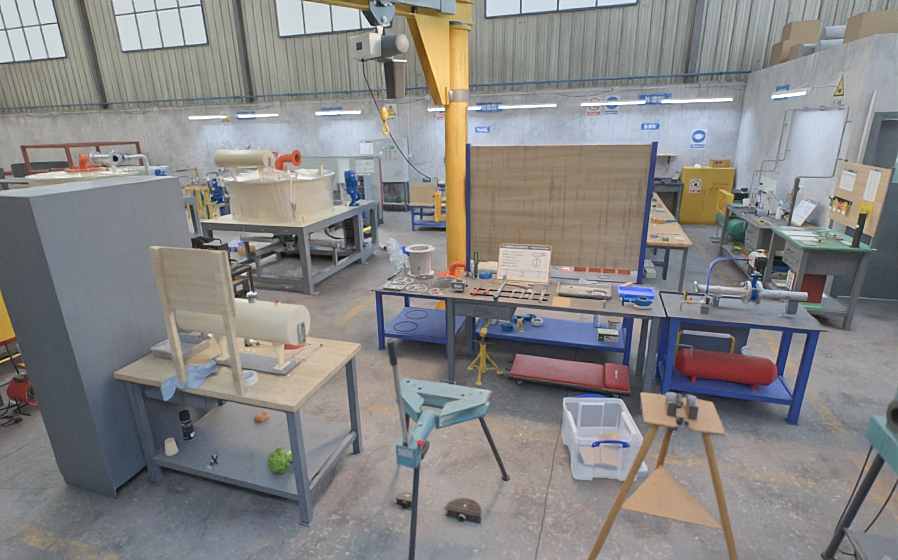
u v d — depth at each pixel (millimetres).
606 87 9797
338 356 2829
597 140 10153
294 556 2426
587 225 3896
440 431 3380
